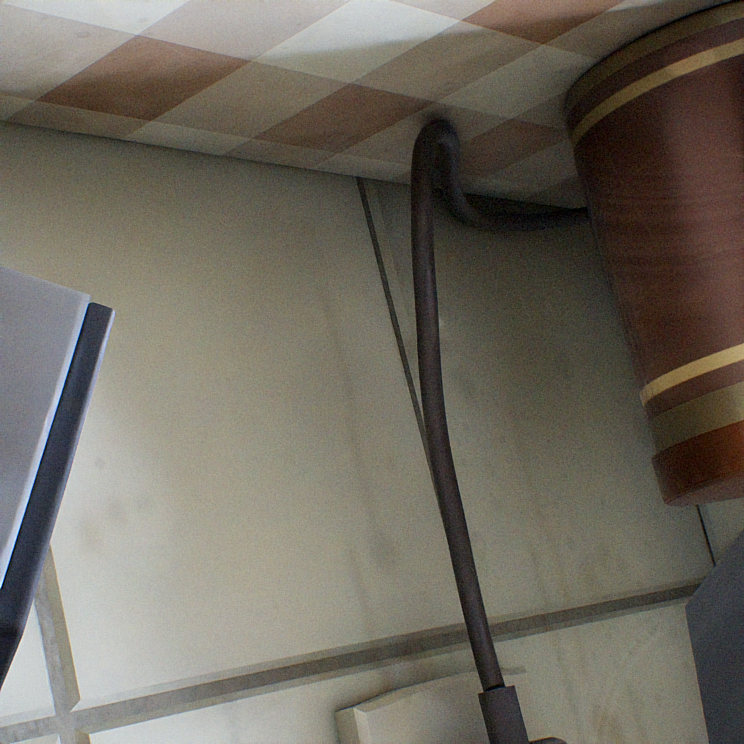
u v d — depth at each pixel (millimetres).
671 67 420
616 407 564
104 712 359
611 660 512
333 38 381
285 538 417
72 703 353
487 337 516
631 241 432
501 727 418
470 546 428
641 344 435
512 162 506
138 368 396
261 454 420
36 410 103
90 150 408
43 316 111
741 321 407
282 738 394
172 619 379
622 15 410
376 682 426
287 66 390
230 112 410
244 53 377
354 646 425
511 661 473
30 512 98
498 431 504
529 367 529
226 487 406
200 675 381
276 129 430
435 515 467
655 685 527
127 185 414
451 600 461
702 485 416
